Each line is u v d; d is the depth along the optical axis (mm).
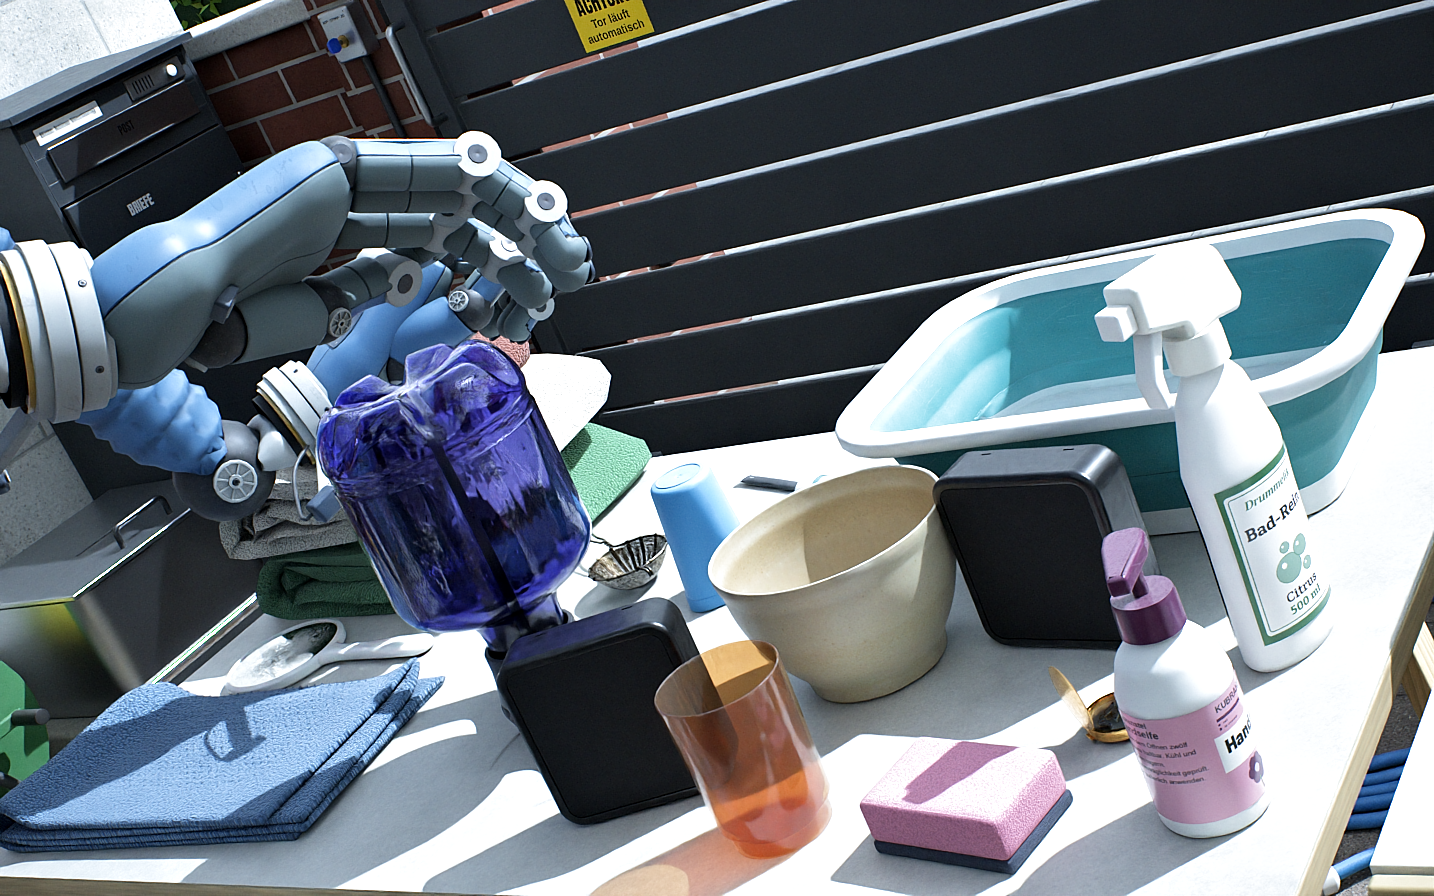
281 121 3929
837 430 1337
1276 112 2717
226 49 3865
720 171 3243
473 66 3392
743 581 1280
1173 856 964
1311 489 1211
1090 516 1118
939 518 1194
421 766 1397
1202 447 1028
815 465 1627
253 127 3978
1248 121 2744
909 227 3115
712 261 3350
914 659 1214
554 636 1189
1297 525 1061
